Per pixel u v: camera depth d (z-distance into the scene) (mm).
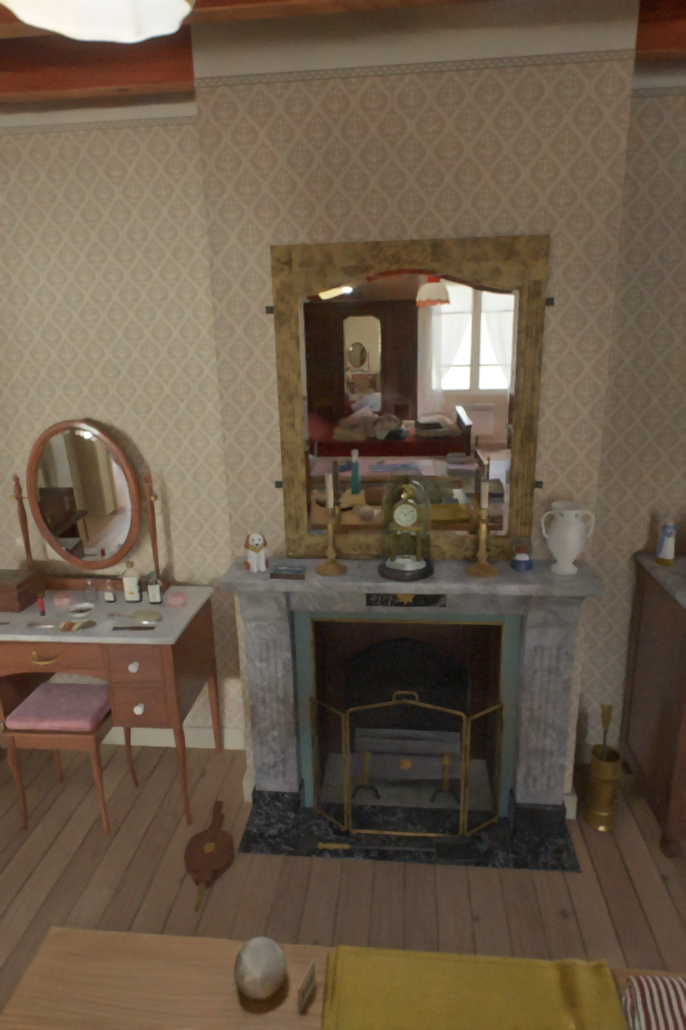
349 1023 929
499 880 2110
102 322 2369
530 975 991
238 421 2095
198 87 1837
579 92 1750
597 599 2475
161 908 2039
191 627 2398
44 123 2201
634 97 2011
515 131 1790
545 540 2103
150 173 2212
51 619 2331
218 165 1889
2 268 2351
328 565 2037
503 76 1757
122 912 2028
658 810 2204
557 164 1802
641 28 1727
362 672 2611
